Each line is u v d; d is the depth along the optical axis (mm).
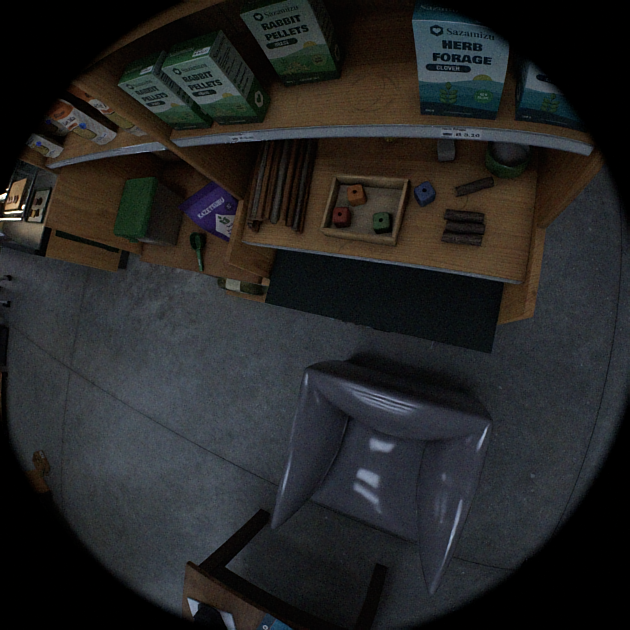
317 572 1719
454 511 881
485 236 661
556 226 1432
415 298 908
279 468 1891
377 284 958
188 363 2260
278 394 1946
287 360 1946
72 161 815
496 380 1484
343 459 1266
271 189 765
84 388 2770
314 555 1740
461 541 1444
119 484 2463
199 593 1225
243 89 442
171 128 605
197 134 573
